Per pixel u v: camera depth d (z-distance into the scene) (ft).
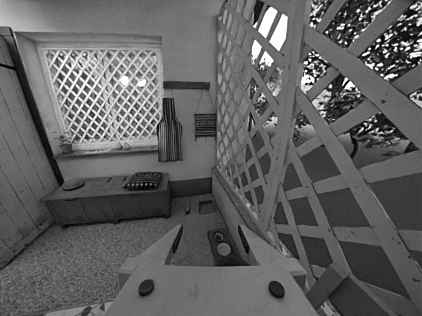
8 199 3.091
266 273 0.167
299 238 1.728
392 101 0.809
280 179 2.107
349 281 0.787
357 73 0.991
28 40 3.477
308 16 1.363
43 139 4.125
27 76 3.503
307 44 1.399
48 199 3.558
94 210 4.120
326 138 1.330
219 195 5.315
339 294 0.831
